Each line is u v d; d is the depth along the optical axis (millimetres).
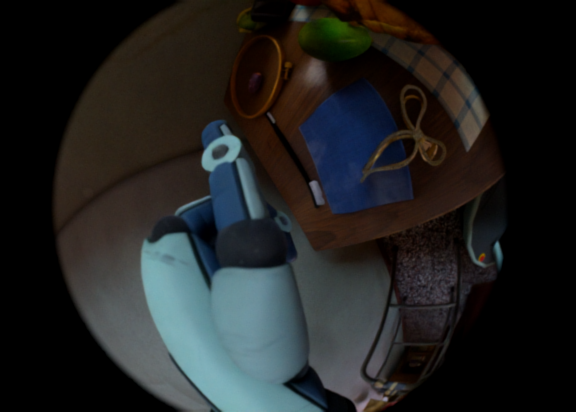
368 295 594
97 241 168
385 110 82
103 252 176
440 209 71
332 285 524
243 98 231
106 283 141
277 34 101
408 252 656
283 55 118
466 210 210
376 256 741
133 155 267
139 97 143
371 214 139
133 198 306
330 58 70
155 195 355
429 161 55
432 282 484
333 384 262
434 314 398
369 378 122
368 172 102
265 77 166
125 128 175
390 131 89
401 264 714
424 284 545
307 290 470
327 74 104
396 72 52
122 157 231
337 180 157
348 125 119
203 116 356
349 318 489
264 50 134
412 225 101
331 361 349
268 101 174
